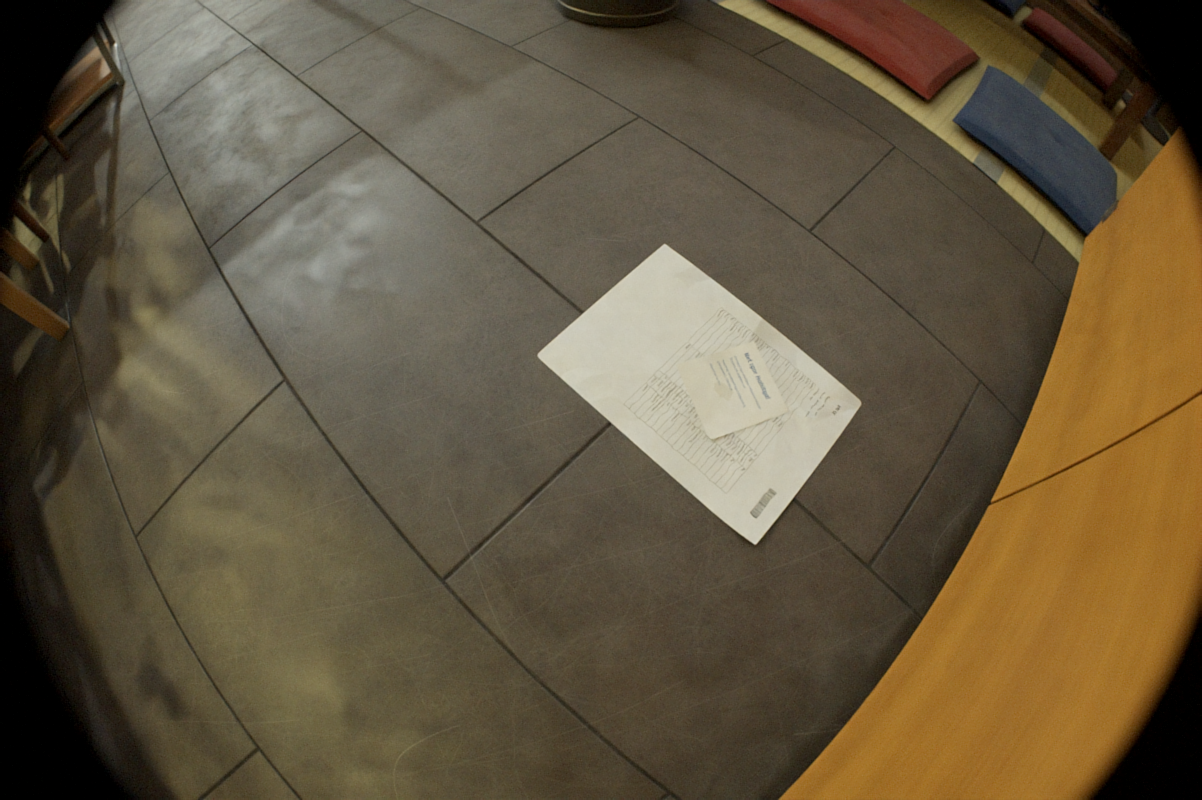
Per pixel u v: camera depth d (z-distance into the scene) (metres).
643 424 0.575
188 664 0.439
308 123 0.761
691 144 0.743
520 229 0.669
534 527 0.531
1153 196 0.405
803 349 0.618
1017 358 0.630
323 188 0.698
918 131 0.807
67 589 0.445
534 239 0.664
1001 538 0.389
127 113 0.835
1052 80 1.014
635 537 0.530
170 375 0.576
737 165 0.730
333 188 0.698
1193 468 0.182
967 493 0.554
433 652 0.477
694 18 0.904
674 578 0.516
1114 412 0.318
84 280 0.638
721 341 0.616
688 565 0.521
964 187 0.758
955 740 0.242
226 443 0.546
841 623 0.498
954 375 0.614
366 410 0.570
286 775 0.405
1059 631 0.229
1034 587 0.290
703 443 0.569
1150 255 0.366
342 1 0.954
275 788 0.397
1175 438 0.215
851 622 0.499
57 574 0.449
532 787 0.428
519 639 0.487
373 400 0.575
